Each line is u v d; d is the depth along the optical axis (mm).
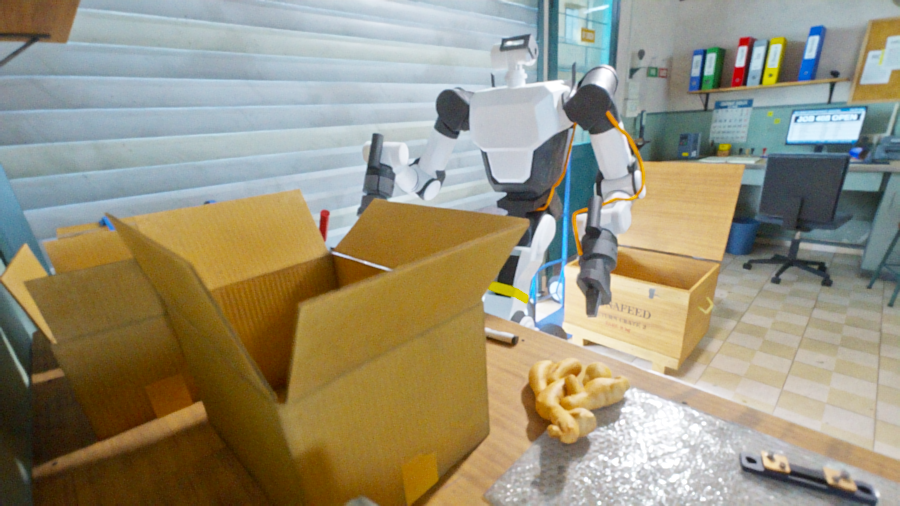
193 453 548
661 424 550
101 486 504
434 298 365
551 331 1713
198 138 1227
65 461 548
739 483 457
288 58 1358
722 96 3628
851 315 2407
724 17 3449
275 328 642
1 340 691
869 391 1775
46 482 515
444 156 1357
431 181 1375
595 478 475
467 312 459
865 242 3270
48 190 1019
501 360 721
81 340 538
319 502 359
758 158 3262
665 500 442
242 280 589
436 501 458
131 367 583
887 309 2450
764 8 3259
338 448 363
